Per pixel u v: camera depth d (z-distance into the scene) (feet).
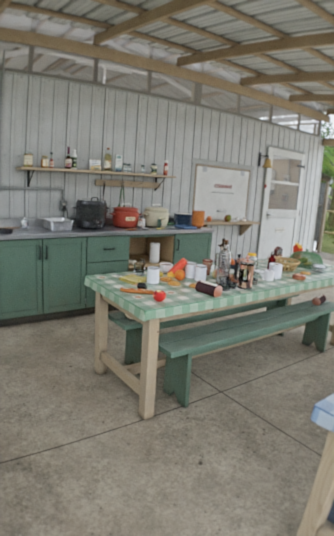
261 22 9.896
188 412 7.766
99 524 4.804
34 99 12.095
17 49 19.312
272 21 9.729
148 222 14.576
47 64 27.047
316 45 9.677
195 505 5.284
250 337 9.311
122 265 13.239
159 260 14.961
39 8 10.278
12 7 9.841
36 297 11.660
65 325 11.998
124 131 14.308
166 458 6.321
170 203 16.303
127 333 9.524
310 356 10.766
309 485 5.711
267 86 22.702
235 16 9.428
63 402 7.782
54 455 6.146
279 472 6.041
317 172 22.062
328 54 11.717
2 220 12.321
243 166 18.326
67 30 18.803
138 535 4.672
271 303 12.115
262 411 7.909
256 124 18.273
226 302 7.806
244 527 4.874
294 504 5.303
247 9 9.158
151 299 7.271
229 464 6.233
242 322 9.218
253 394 8.595
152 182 15.435
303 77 14.216
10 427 6.751
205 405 8.061
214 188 17.547
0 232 10.877
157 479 5.799
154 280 8.275
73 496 5.278
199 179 16.921
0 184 12.116
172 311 7.003
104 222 13.138
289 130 19.805
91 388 8.437
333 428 3.700
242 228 18.969
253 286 8.706
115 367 8.391
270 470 6.092
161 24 11.314
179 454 6.445
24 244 11.067
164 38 13.061
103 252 12.696
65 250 11.898
